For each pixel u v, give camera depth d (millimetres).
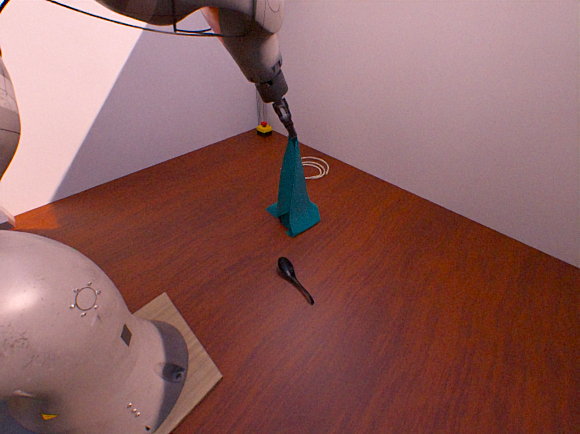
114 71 834
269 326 579
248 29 415
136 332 374
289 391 484
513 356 547
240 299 628
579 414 472
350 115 1035
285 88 543
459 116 764
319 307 619
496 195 802
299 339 559
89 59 772
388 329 583
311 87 1104
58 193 892
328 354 537
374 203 952
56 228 794
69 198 911
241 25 409
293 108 1249
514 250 790
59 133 809
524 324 604
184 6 335
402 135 921
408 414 463
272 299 631
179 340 510
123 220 832
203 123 1192
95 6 723
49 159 824
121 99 890
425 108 820
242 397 474
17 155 761
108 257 714
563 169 658
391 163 1014
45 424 287
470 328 592
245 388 485
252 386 488
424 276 702
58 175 865
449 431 446
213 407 461
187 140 1174
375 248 776
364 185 1044
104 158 946
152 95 960
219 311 602
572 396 494
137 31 825
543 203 726
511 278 707
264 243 776
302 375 505
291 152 681
